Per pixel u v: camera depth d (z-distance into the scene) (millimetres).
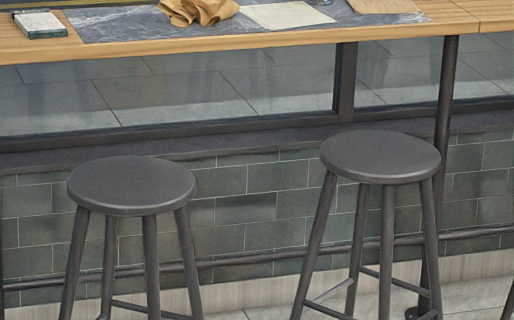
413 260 4644
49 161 4089
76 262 3588
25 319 4269
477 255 4718
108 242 3796
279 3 4007
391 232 3743
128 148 4203
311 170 4390
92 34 3687
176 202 3484
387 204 3721
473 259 4719
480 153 4567
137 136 4255
